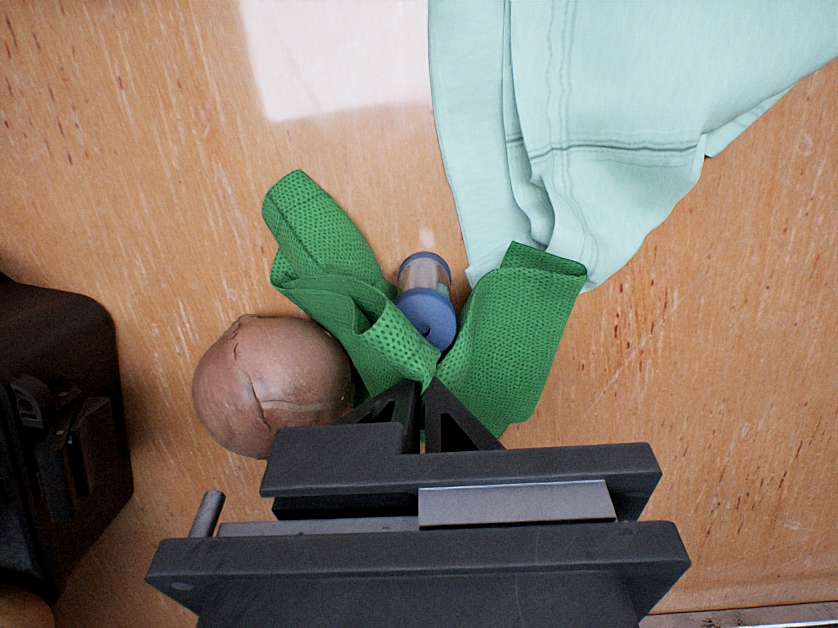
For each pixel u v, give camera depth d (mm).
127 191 214
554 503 88
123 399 265
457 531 83
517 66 176
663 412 257
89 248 227
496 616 75
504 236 216
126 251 227
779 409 254
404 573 80
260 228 220
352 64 189
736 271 222
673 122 167
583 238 191
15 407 179
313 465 97
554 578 78
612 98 175
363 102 195
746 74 162
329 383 192
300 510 100
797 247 216
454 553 80
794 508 285
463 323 173
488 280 195
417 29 183
